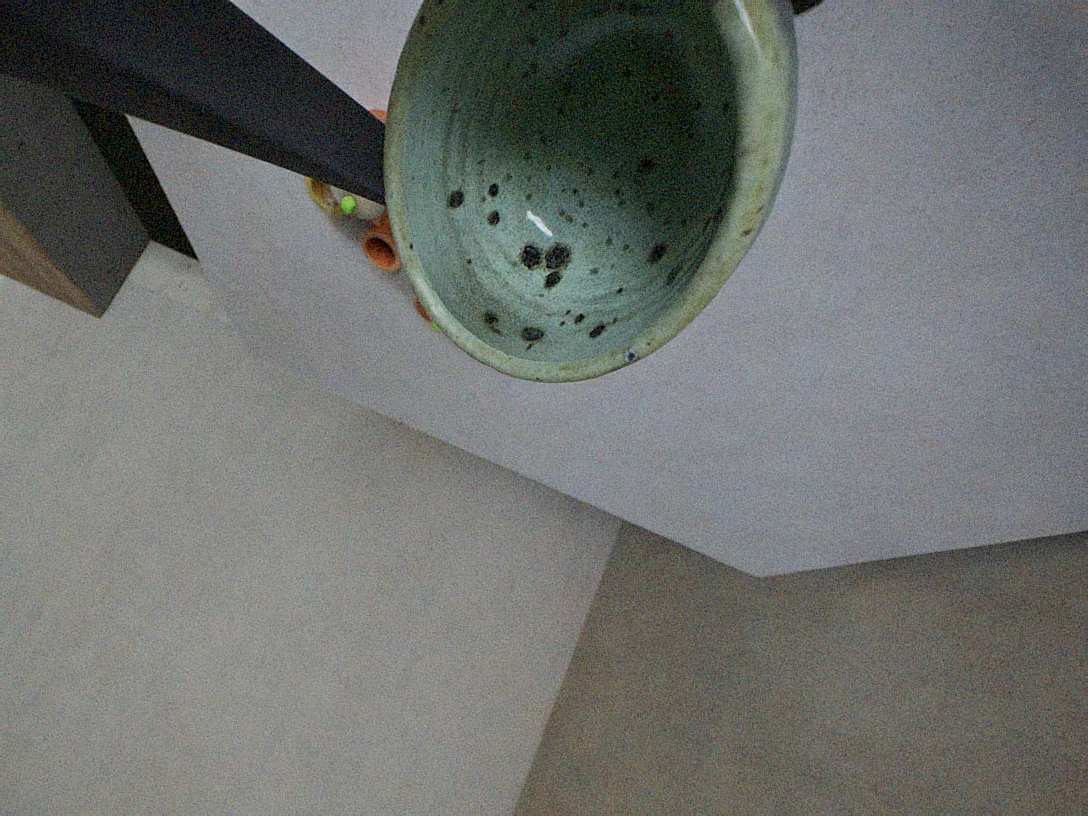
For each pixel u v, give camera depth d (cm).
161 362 218.8
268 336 99.4
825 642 94.0
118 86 9.0
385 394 100.9
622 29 10.4
